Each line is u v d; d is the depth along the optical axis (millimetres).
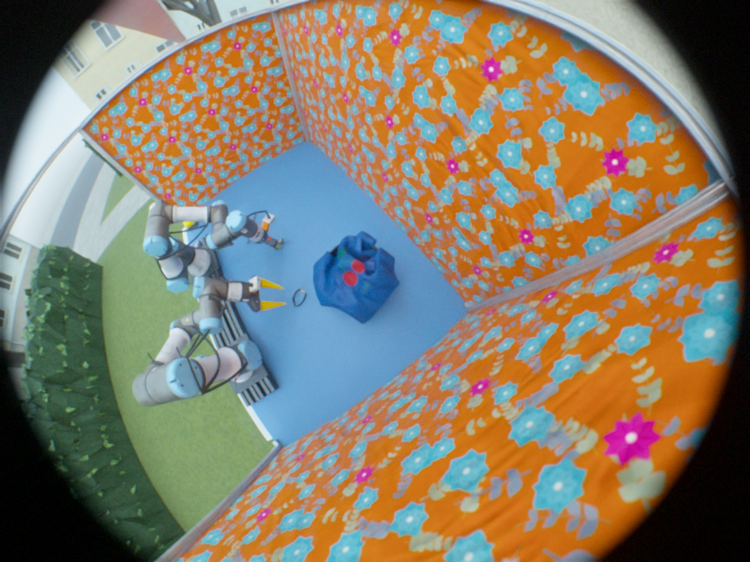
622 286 130
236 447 1029
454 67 226
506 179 304
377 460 223
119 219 1936
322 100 639
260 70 565
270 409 579
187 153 639
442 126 344
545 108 165
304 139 1051
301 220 854
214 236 505
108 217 2002
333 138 798
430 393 343
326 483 212
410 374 542
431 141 398
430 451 182
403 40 243
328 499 167
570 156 177
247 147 854
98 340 1114
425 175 496
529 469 77
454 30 169
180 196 764
